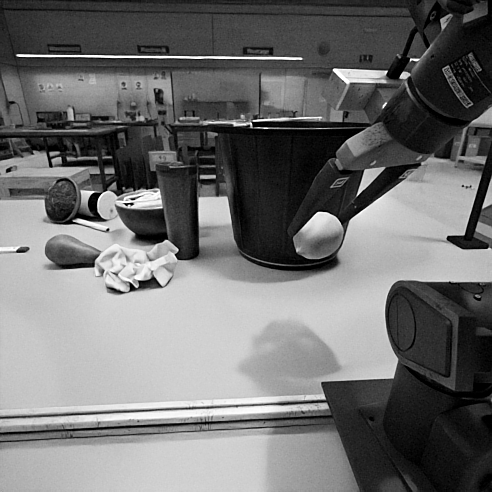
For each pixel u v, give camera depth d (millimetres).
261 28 9183
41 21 8800
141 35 9068
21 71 9224
